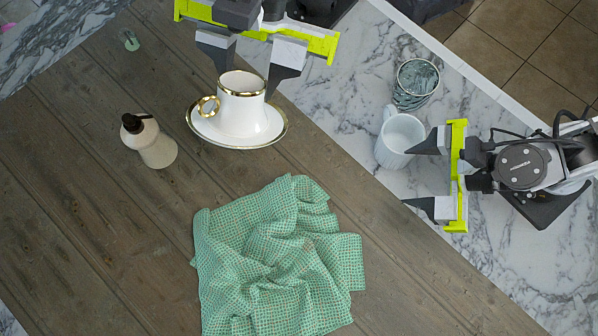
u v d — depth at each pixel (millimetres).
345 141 876
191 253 812
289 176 821
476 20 2028
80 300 790
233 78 520
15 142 884
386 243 813
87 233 826
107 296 791
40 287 797
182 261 808
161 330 772
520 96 1908
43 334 773
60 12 978
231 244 813
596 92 1909
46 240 823
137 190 850
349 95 907
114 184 855
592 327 766
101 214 837
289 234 817
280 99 906
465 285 788
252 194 842
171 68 931
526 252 806
